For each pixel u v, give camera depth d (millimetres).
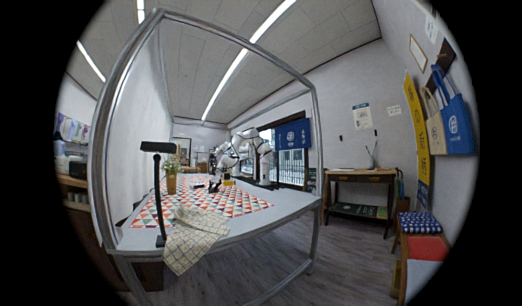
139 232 210
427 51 275
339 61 1837
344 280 482
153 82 533
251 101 4064
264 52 557
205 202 636
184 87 2829
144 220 285
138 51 206
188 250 230
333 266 675
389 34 767
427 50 270
